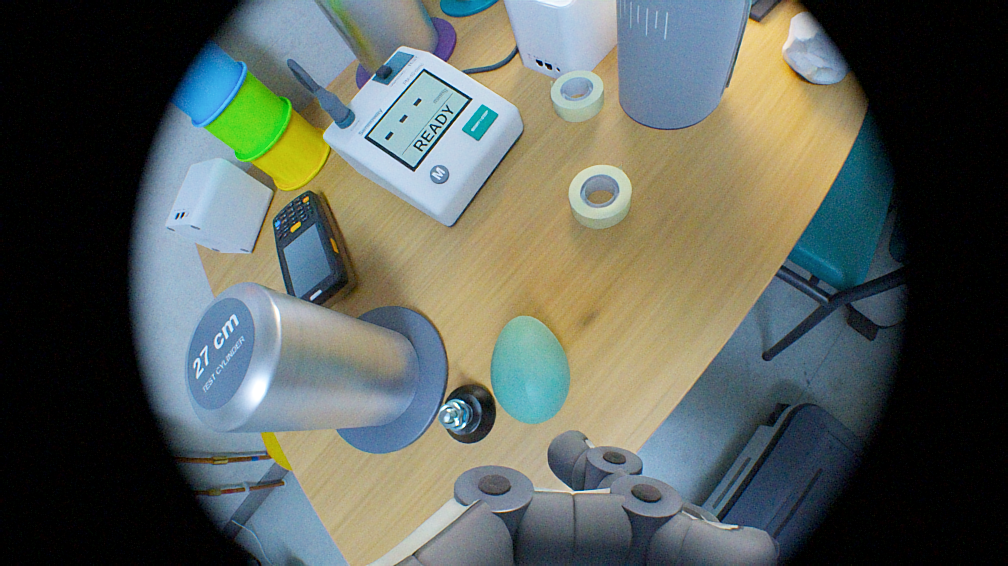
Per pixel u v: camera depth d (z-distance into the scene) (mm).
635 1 224
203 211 350
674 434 864
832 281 484
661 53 248
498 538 59
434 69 327
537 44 352
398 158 313
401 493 275
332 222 387
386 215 378
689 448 843
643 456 866
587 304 288
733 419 837
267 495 1089
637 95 302
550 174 340
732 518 607
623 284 286
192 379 167
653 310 273
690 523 62
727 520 612
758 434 741
